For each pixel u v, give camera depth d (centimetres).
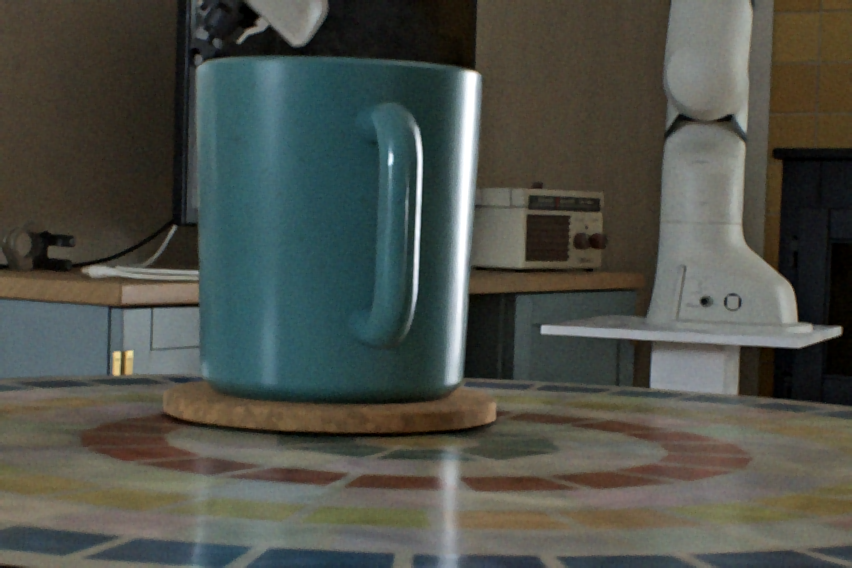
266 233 50.7
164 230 263.5
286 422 49.8
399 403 51.7
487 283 277.7
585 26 388.9
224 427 50.7
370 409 50.0
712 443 50.9
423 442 49.1
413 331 51.3
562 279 296.6
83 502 37.5
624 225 408.4
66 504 37.2
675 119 255.9
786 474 45.0
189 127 252.7
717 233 250.3
